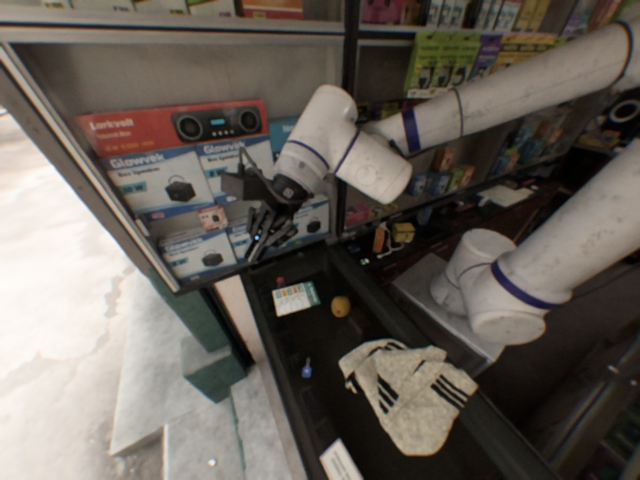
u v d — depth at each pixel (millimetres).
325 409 532
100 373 1694
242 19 447
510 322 547
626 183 361
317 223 918
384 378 548
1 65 347
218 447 1272
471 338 756
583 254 423
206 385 1246
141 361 1632
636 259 2118
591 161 2252
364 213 1034
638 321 1352
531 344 1570
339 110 408
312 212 871
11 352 1817
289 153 401
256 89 600
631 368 877
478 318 577
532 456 468
